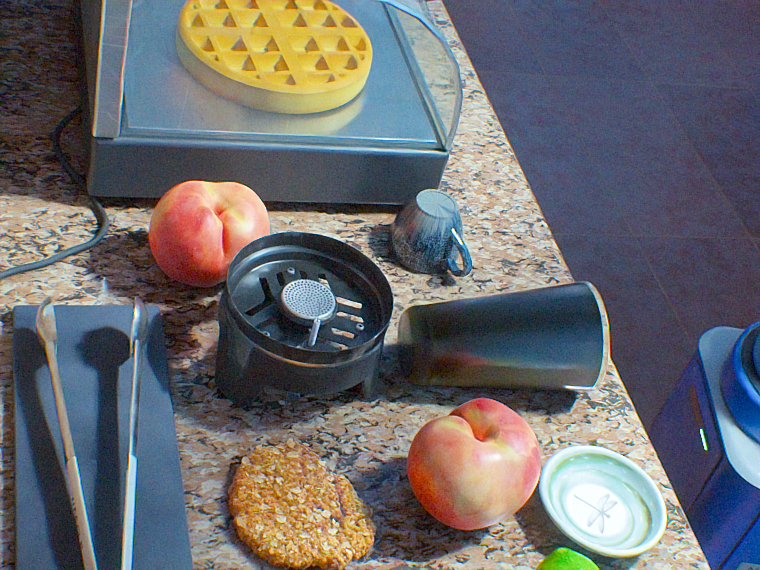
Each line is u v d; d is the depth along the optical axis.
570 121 2.952
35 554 0.739
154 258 0.968
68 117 1.036
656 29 3.412
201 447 0.840
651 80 3.191
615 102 3.067
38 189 0.997
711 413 1.411
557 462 0.877
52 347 0.825
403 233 1.016
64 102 1.091
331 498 0.816
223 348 0.865
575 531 0.846
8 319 0.886
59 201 0.992
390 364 0.940
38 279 0.923
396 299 0.997
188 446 0.838
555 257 1.086
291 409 0.884
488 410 0.817
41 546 0.744
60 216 0.979
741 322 2.525
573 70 3.138
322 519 0.802
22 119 1.060
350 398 0.905
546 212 2.655
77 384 0.843
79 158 1.038
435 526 0.835
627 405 0.967
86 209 0.993
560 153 2.839
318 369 0.839
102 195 0.986
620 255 2.601
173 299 0.939
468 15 3.227
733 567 1.422
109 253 0.961
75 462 0.765
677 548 0.869
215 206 0.927
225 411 0.868
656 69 3.241
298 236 0.914
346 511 0.815
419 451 0.807
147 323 0.859
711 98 3.193
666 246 2.663
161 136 0.964
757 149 3.054
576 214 2.675
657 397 2.300
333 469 0.852
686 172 2.901
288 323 0.872
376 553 0.808
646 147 2.943
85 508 0.743
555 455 0.877
